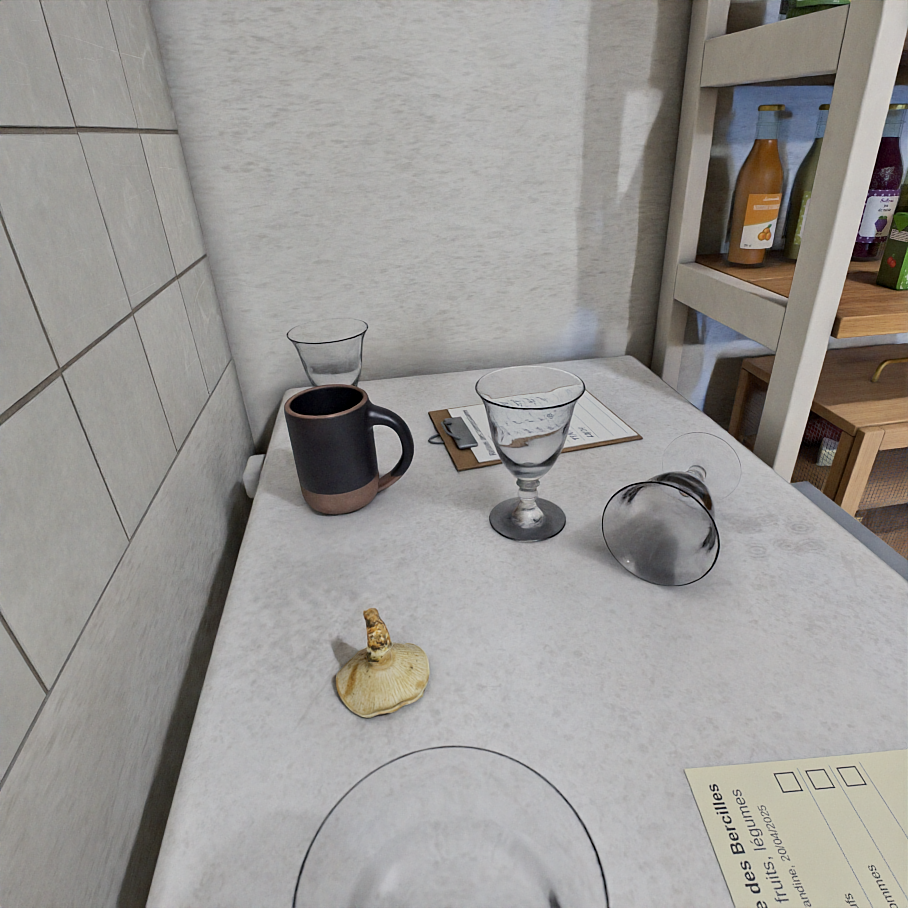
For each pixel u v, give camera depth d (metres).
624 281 0.902
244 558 0.527
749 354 1.001
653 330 0.951
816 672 0.388
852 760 0.331
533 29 0.719
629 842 0.301
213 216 0.768
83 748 0.365
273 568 0.512
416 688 0.387
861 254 0.810
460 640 0.430
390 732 0.366
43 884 0.307
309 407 0.581
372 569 0.505
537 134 0.780
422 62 0.719
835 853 0.288
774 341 0.655
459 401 0.807
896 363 0.889
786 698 0.372
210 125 0.717
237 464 0.824
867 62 0.482
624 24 0.730
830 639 0.412
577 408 0.760
